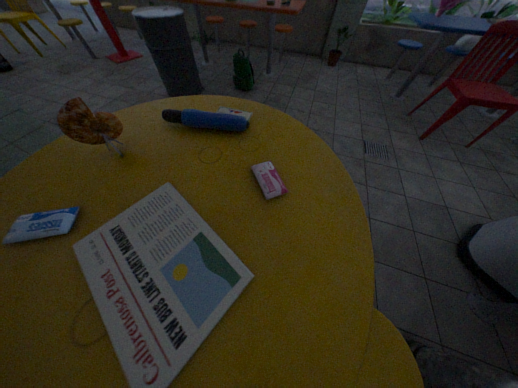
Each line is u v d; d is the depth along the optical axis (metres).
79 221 0.324
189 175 0.398
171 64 1.669
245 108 0.576
